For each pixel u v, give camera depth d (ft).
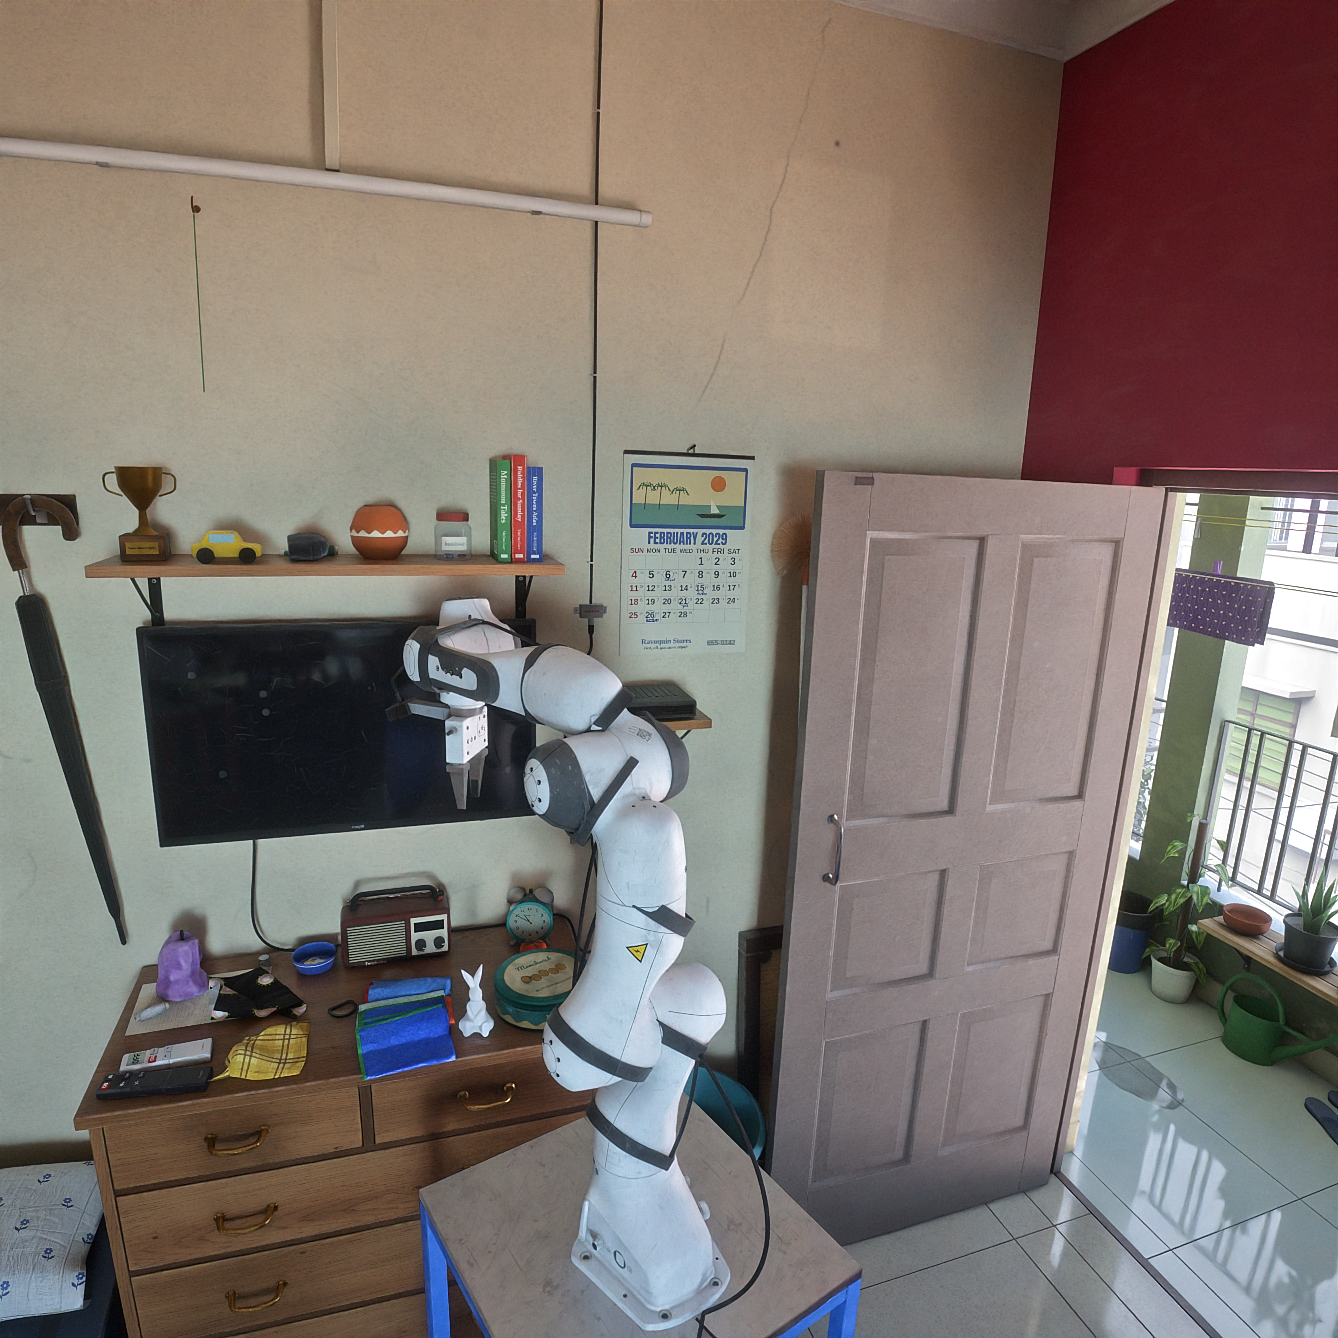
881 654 5.502
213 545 4.712
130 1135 4.409
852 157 5.945
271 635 5.178
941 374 6.556
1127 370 5.927
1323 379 4.640
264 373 5.075
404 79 4.957
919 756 5.784
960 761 5.899
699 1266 3.475
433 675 4.103
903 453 6.601
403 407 5.373
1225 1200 7.142
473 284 5.342
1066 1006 6.823
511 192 5.291
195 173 4.704
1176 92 5.406
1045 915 6.527
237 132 4.747
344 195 4.997
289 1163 4.747
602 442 5.831
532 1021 5.087
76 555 4.961
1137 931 10.473
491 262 5.347
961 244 6.367
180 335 4.886
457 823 6.101
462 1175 4.055
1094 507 5.783
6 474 4.753
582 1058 3.227
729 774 6.735
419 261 5.212
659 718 5.783
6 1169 5.239
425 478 5.512
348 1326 5.106
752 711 6.676
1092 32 5.970
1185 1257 6.579
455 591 5.735
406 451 5.437
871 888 5.920
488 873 6.263
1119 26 5.768
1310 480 4.994
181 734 5.133
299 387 5.154
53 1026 5.498
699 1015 3.524
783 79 5.669
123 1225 4.503
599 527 5.957
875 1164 6.570
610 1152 3.525
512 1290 3.471
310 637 5.255
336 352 5.177
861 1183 6.522
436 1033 4.999
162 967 5.204
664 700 5.742
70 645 5.054
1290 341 4.806
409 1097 4.891
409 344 5.301
